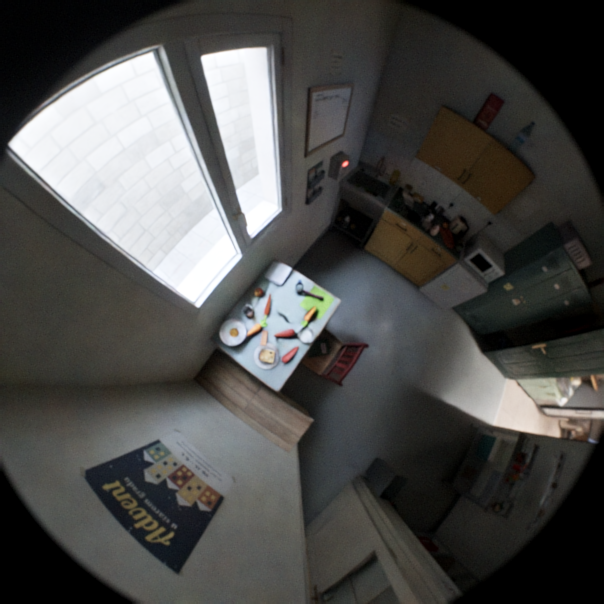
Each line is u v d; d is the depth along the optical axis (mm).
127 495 282
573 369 715
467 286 1633
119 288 519
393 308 2264
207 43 170
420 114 930
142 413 690
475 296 1631
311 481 1647
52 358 322
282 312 1464
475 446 1485
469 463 1415
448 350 2095
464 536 789
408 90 790
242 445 1097
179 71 203
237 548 327
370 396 1951
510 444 1197
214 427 1088
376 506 1070
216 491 563
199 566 201
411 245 1840
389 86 846
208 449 824
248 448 1106
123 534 164
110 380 640
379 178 1800
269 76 401
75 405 381
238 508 532
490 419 1742
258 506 605
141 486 350
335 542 955
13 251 133
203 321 1226
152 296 699
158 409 822
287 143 781
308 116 700
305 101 612
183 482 499
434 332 2171
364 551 692
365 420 1868
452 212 1553
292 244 1829
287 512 647
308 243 2259
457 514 1139
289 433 1448
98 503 188
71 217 248
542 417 1574
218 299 1246
